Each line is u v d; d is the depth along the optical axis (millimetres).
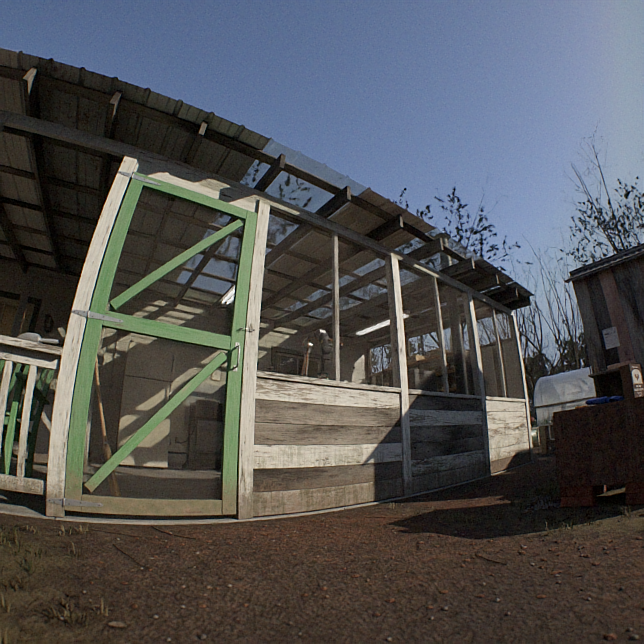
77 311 1481
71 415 1344
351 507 2154
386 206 2874
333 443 2243
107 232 1671
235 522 1669
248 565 1037
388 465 2480
